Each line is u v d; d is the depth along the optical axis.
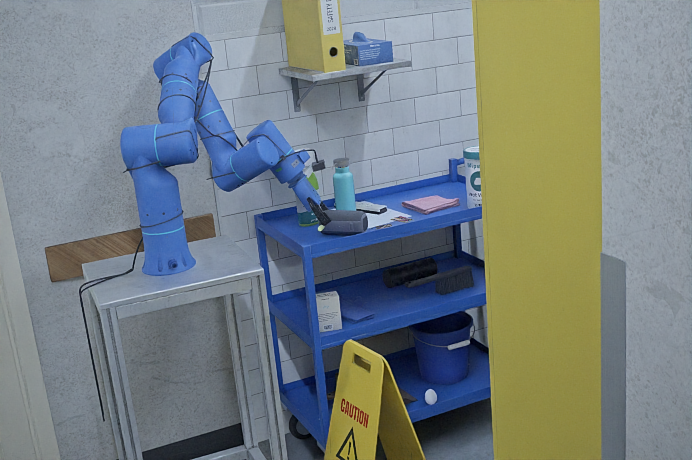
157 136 2.524
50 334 3.009
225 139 2.823
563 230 1.492
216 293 2.555
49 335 3.008
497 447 1.851
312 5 2.858
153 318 3.150
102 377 3.120
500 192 1.642
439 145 3.473
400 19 3.281
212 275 2.576
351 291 3.336
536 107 1.491
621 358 1.307
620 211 1.247
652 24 1.119
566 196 1.466
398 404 2.739
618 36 1.179
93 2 2.825
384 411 2.863
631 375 1.297
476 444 3.282
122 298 2.461
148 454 3.256
